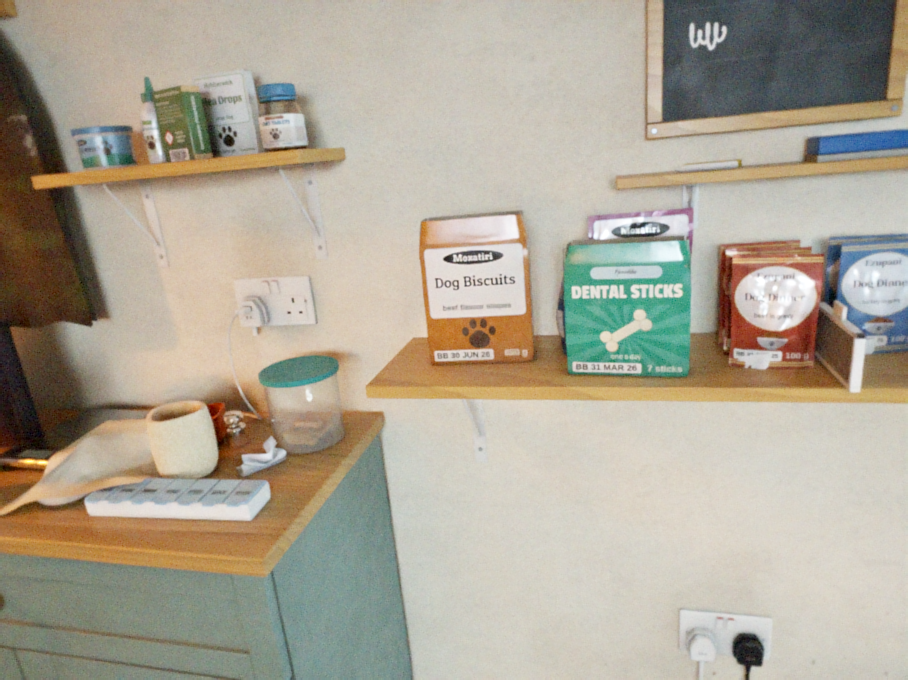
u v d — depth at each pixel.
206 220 1.063
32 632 0.866
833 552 0.980
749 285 0.748
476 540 1.134
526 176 0.914
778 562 1.007
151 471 0.934
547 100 0.875
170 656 0.812
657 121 0.830
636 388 0.747
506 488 1.086
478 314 0.858
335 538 0.915
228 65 0.969
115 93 1.030
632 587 1.087
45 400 1.282
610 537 1.067
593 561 1.089
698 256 0.891
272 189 1.016
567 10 0.834
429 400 1.068
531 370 0.835
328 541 0.893
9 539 0.798
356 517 0.990
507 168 0.917
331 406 1.119
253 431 1.051
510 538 1.116
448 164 0.936
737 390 0.719
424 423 1.084
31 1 1.015
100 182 0.905
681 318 0.742
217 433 1.006
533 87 0.874
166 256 1.101
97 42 1.009
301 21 0.922
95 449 0.929
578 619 1.135
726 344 0.820
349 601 0.960
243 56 0.959
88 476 0.888
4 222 1.062
